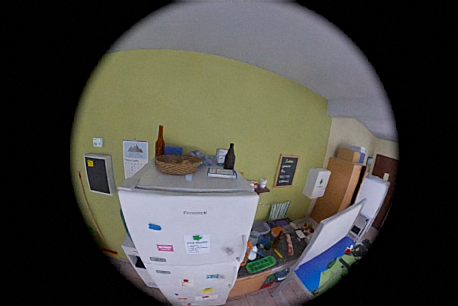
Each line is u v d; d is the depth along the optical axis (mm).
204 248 520
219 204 484
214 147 1079
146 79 780
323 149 1512
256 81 1046
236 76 987
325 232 856
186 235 474
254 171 1250
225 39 662
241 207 519
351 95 963
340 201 1329
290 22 404
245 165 1205
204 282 606
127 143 843
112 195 874
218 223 505
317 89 1165
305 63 763
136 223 397
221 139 1081
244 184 629
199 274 568
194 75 890
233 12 404
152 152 931
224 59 921
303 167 1455
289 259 906
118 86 709
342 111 1162
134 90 770
